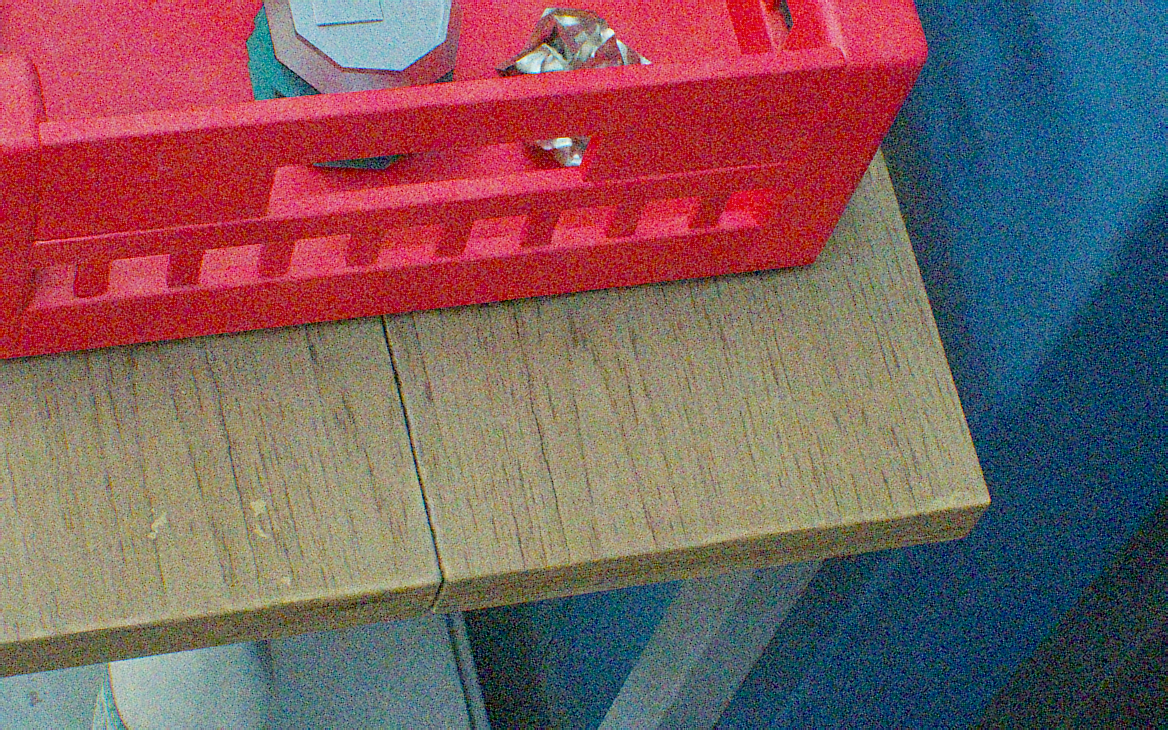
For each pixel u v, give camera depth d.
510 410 1.046
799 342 1.081
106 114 1.048
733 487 1.050
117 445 1.011
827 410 1.071
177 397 1.023
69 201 0.928
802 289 1.091
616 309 1.072
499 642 1.780
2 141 0.892
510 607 1.748
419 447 1.033
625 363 1.063
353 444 1.028
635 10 1.111
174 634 0.999
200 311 1.008
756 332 1.079
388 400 1.038
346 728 1.626
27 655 0.986
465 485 1.030
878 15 0.974
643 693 1.287
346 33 1.017
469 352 1.053
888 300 1.096
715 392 1.065
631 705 1.305
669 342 1.070
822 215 1.051
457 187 0.984
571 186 0.993
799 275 1.093
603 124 0.961
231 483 1.013
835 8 0.972
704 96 0.960
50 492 0.999
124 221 0.947
